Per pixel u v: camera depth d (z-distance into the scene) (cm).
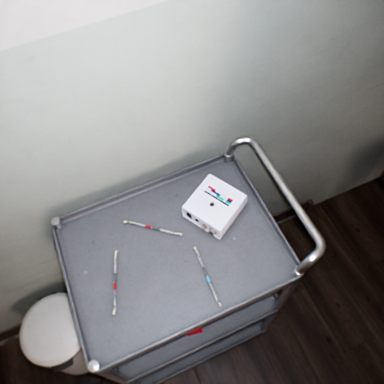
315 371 154.2
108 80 79.1
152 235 101.0
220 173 110.5
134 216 104.3
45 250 122.0
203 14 75.9
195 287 93.1
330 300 168.8
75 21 66.2
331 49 101.1
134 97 85.8
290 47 94.0
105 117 87.0
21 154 85.4
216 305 90.5
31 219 106.0
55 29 65.9
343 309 166.5
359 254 179.4
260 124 115.5
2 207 96.9
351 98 125.5
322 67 105.7
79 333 86.5
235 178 109.3
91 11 66.0
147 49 77.0
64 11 64.1
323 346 159.0
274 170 99.6
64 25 66.0
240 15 79.9
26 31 64.1
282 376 153.8
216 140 112.6
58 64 71.4
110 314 90.6
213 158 110.8
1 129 77.8
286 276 93.5
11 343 165.4
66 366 126.7
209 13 76.3
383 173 199.8
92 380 152.2
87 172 99.8
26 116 77.8
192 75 87.8
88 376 153.0
